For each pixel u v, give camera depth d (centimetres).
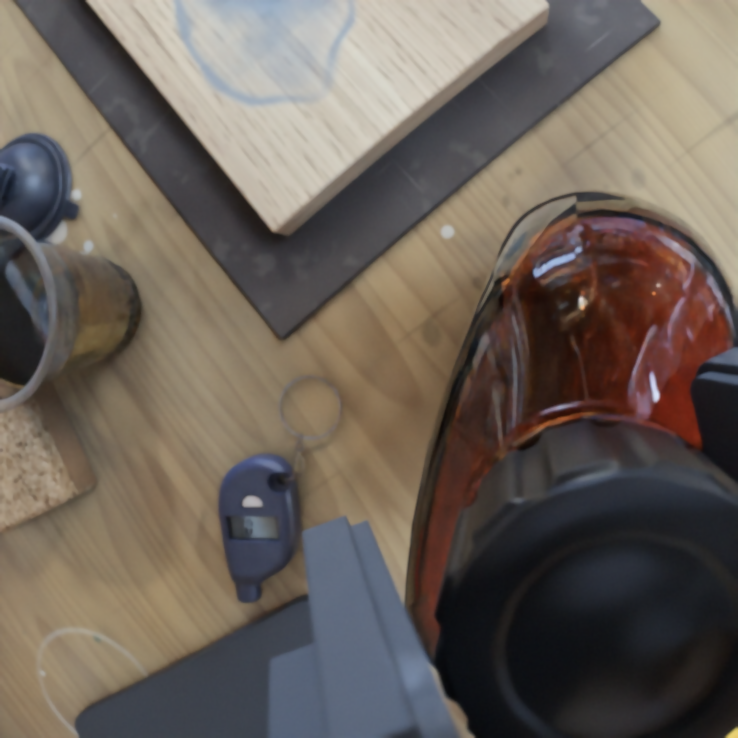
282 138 24.2
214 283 27.9
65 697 33.1
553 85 23.6
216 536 29.4
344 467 27.6
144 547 30.3
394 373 26.7
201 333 28.3
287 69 23.8
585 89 23.7
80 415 30.3
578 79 23.4
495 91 24.1
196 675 29.3
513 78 23.9
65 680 32.8
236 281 27.3
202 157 27.0
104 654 31.9
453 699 5.1
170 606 30.4
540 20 22.4
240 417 28.4
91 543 31.0
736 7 21.8
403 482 27.2
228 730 29.4
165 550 30.1
